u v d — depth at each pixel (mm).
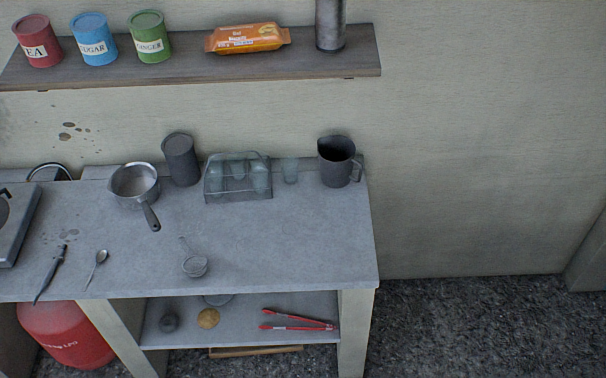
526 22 1416
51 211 1676
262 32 1284
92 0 1335
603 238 2076
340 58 1307
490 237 2203
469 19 1405
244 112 1637
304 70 1280
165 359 2186
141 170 1731
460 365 2182
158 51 1297
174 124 1668
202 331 1894
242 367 2206
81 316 1923
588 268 2225
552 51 1491
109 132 1688
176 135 1661
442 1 1362
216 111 1631
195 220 1635
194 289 1485
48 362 2246
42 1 1334
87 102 1590
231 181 1728
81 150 1747
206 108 1621
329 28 1258
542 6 1381
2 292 1492
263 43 1296
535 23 1420
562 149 1802
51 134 1688
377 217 2075
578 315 2308
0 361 2004
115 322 1715
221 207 1665
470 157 1821
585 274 2263
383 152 1791
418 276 2434
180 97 1585
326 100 1608
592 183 1947
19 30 1260
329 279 1486
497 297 2376
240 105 1615
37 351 2272
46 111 1613
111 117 1639
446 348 2231
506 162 1846
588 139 1768
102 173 1775
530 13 1396
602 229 2080
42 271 1533
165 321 1889
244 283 1486
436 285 2425
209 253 1555
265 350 2213
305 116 1656
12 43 1426
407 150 1787
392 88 1579
